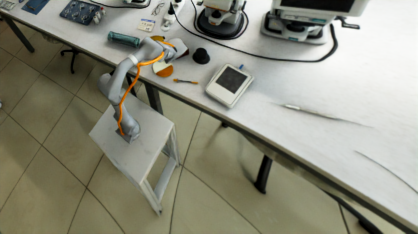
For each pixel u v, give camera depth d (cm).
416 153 93.7
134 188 156.7
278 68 110.3
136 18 154.3
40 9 191.7
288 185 146.1
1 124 216.6
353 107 99.8
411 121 97.7
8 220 169.2
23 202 171.6
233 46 122.2
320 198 144.0
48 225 160.1
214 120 168.0
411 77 104.7
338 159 92.4
